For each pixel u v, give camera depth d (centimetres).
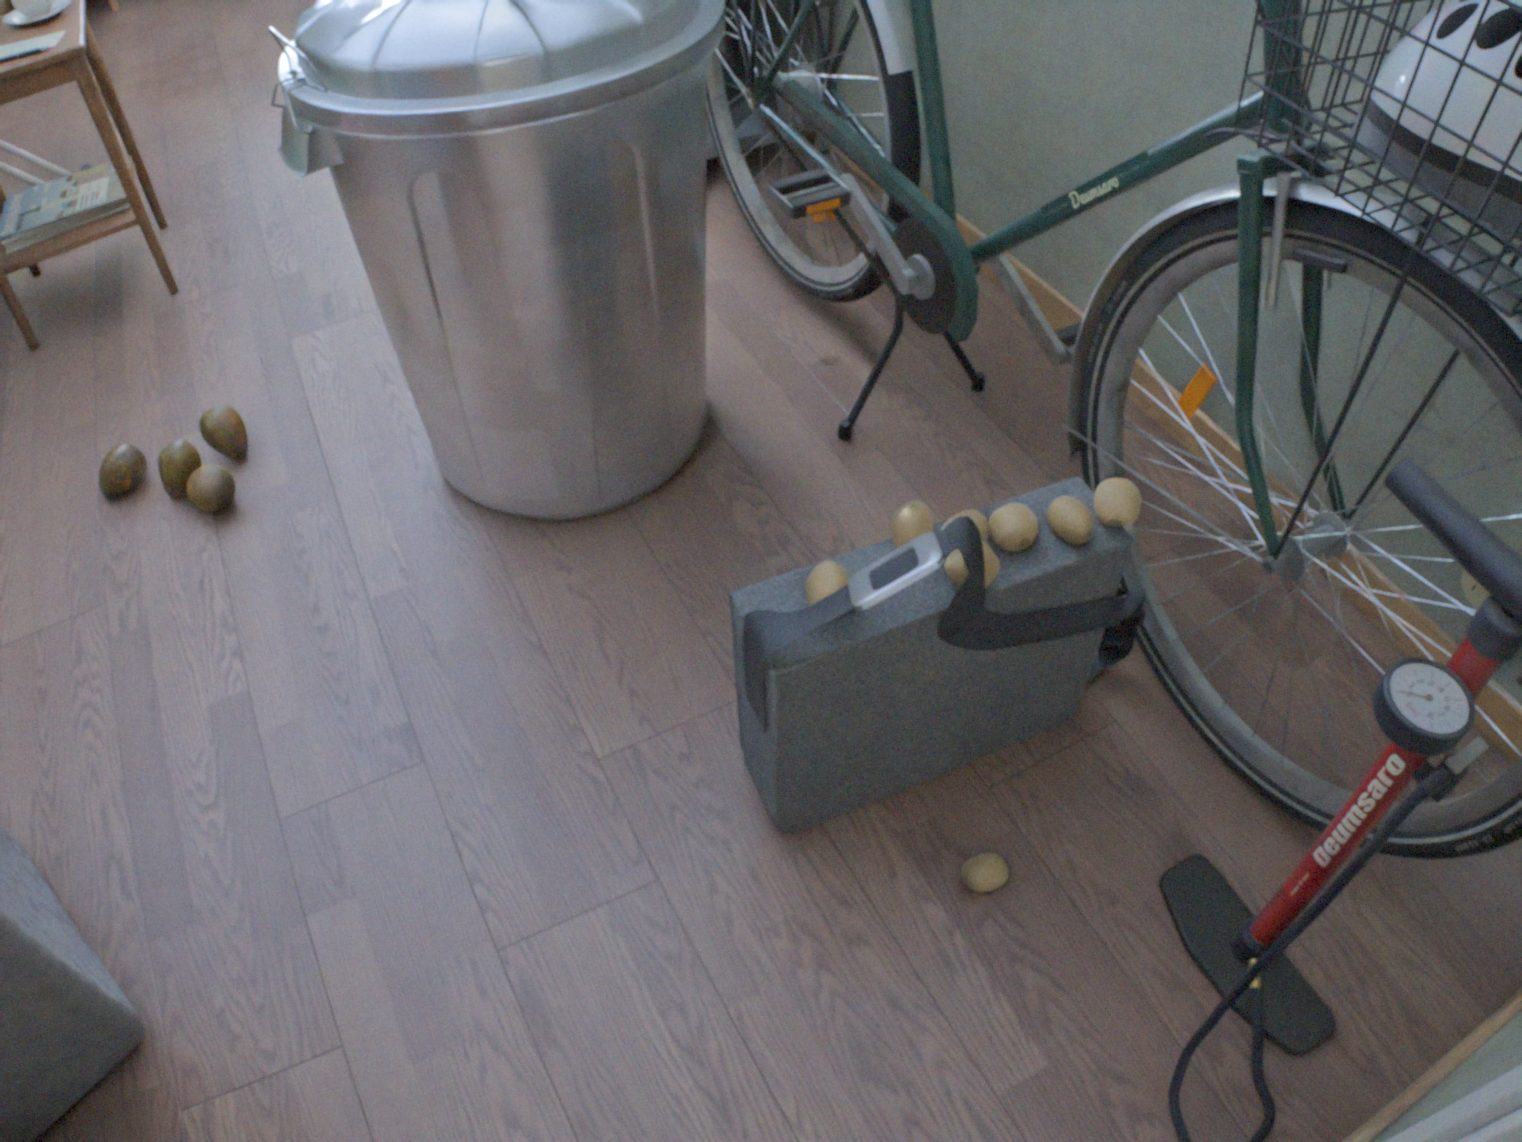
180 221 223.8
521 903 116.2
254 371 183.0
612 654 139.3
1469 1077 78.8
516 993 109.1
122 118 200.5
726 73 218.4
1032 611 108.6
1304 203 86.1
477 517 156.5
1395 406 124.6
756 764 117.9
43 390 183.1
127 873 117.5
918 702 111.8
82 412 177.7
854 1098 101.4
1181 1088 100.3
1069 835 120.5
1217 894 113.2
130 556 153.0
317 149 111.2
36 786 125.4
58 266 214.6
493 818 123.4
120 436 172.5
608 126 111.1
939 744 120.5
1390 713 69.0
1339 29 110.0
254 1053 103.7
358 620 143.8
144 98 278.6
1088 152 158.7
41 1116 94.1
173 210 227.8
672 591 146.3
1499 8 58.6
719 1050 105.0
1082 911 114.1
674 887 117.4
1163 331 159.6
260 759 128.7
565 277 122.5
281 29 308.3
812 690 102.0
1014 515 104.0
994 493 157.7
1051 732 129.9
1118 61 144.6
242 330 192.0
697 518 155.3
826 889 117.0
